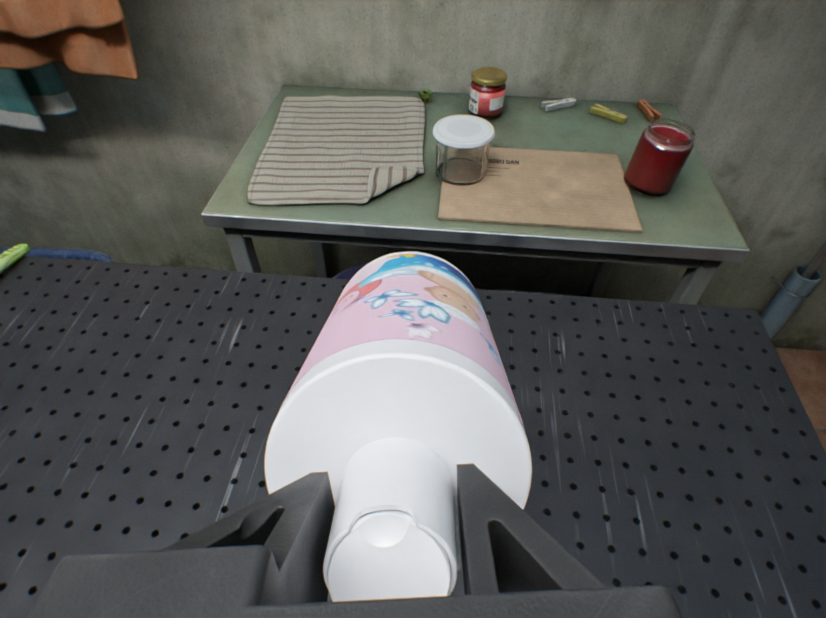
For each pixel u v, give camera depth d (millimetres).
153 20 1034
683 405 519
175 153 1255
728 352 566
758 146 1100
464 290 203
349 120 970
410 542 102
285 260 1479
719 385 536
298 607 69
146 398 521
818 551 425
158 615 69
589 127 970
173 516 441
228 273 647
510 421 128
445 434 128
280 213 782
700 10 928
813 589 405
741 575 412
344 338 142
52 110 1086
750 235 1264
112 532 431
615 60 1003
